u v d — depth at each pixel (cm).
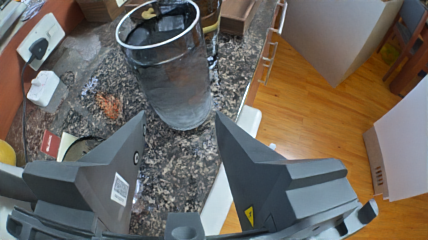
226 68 27.2
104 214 6.0
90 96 26.7
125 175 8.5
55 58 32.6
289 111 112.1
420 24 57.0
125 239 5.4
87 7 32.5
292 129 107.0
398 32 91.8
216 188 28.2
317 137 103.8
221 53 28.6
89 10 33.3
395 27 95.8
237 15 31.8
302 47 125.8
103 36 33.3
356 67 116.8
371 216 5.8
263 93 118.3
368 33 69.8
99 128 24.2
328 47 103.4
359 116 107.5
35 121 25.5
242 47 29.0
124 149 8.4
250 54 28.3
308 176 5.3
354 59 88.9
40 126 25.0
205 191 20.2
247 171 8.3
